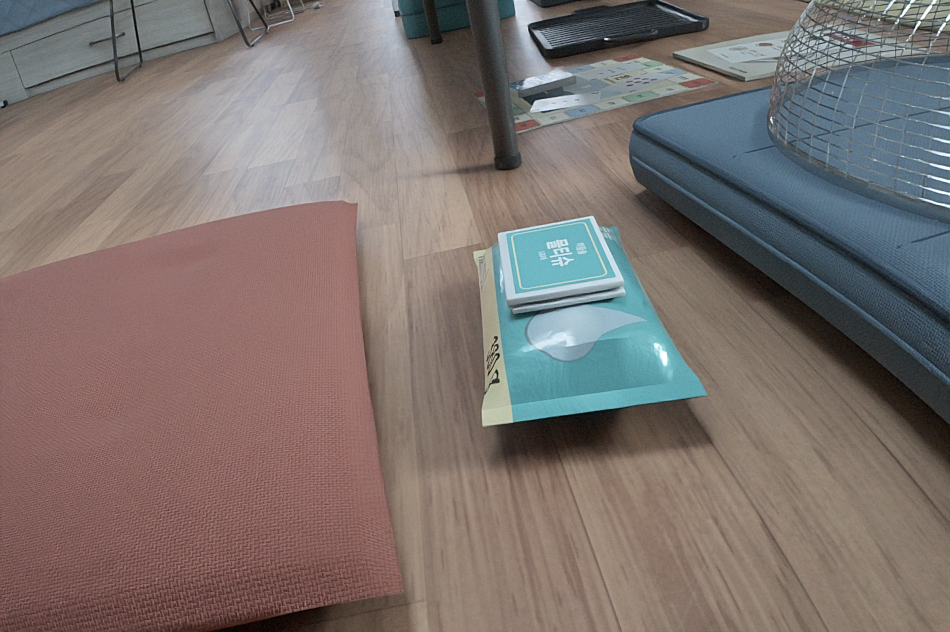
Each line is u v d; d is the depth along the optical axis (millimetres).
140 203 842
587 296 322
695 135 453
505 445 322
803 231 329
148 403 327
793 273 340
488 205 601
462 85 1075
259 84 1532
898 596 213
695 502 271
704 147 434
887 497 250
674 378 299
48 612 235
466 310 443
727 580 237
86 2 2767
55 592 238
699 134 451
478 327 421
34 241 801
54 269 526
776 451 285
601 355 303
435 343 415
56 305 448
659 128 488
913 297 259
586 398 300
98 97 2083
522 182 635
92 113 1758
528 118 818
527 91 913
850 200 326
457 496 299
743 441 294
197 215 748
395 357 410
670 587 240
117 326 401
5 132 1965
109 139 1319
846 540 239
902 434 276
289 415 301
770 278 403
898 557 226
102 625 234
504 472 306
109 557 245
